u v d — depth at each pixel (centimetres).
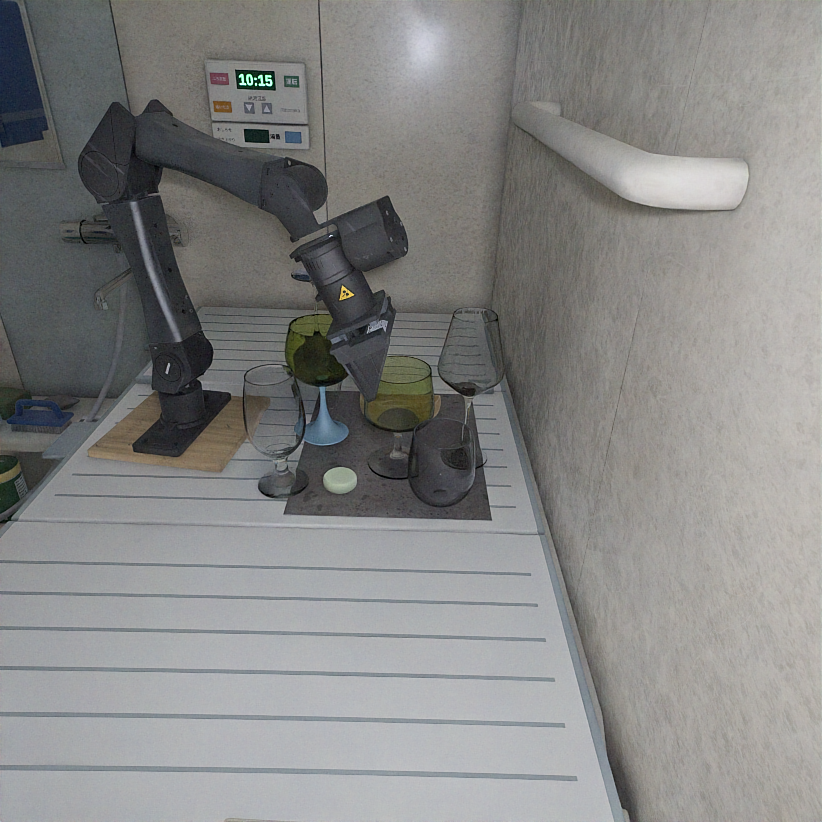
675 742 44.9
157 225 84.6
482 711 58.7
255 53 125.6
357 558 75.9
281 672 61.6
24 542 76.9
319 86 128.3
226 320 142.0
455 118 131.0
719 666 39.0
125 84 129.0
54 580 71.5
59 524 79.9
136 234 82.3
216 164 74.4
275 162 78.1
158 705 58.3
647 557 50.6
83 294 150.5
